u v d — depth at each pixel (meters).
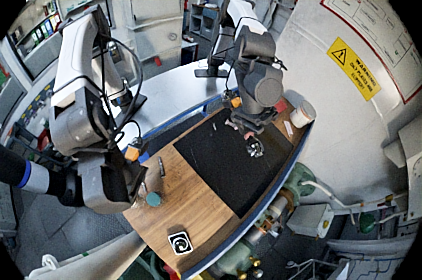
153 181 0.410
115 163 0.172
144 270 0.556
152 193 0.308
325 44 0.339
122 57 0.915
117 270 0.154
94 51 0.181
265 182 0.466
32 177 0.308
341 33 0.229
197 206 0.401
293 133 0.596
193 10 2.051
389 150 0.212
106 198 0.108
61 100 0.085
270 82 0.179
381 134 0.268
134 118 0.497
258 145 0.362
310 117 0.517
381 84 0.178
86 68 0.111
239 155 0.495
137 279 0.420
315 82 0.519
